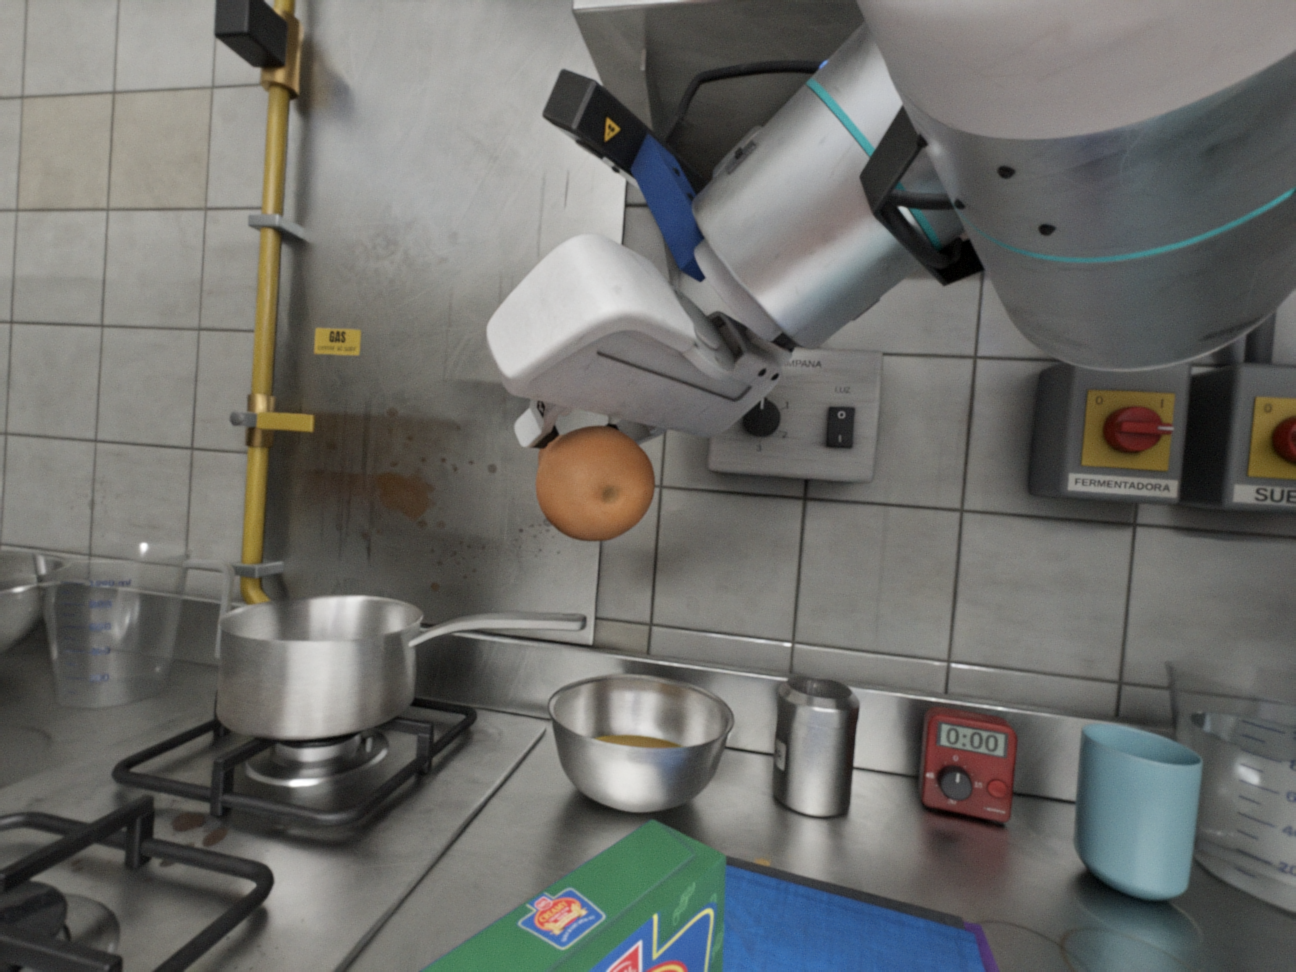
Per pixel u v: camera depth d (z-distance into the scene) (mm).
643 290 280
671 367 335
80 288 814
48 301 824
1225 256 165
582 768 481
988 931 398
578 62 673
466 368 702
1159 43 100
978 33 109
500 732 619
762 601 648
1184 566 573
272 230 710
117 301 803
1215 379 526
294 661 475
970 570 609
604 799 480
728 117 518
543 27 680
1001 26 106
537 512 687
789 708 529
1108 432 510
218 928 327
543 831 470
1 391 842
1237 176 133
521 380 281
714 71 364
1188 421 555
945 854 479
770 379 396
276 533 752
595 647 683
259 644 474
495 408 695
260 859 407
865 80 244
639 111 519
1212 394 528
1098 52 103
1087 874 466
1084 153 127
